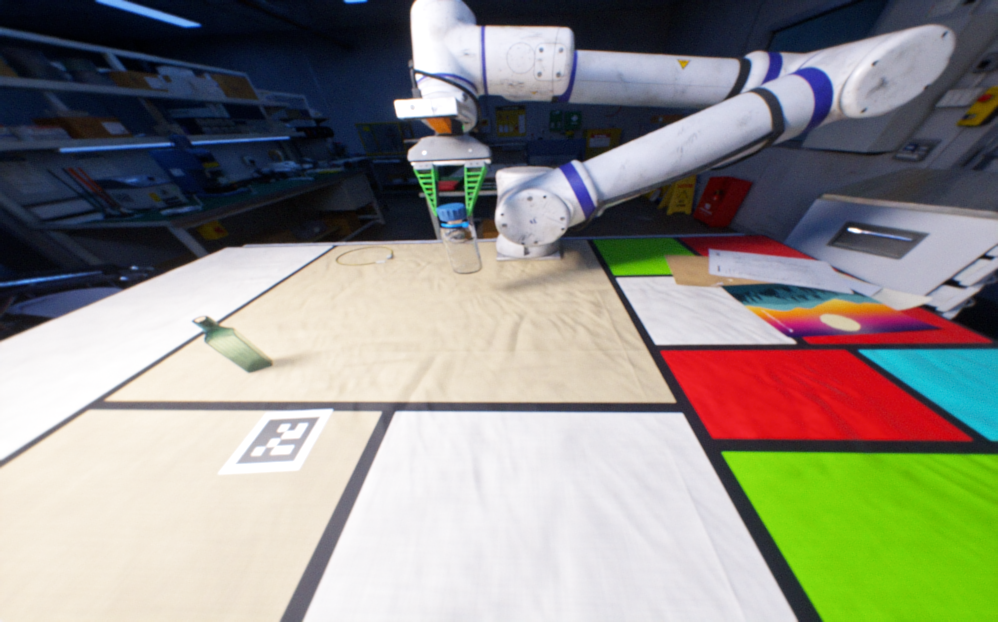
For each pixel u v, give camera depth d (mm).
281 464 361
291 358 532
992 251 799
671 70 557
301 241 2906
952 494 307
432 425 401
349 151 6026
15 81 1338
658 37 4639
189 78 2059
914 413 390
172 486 343
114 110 4998
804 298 636
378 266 878
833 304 614
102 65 4866
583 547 280
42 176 1578
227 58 4971
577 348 527
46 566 283
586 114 5435
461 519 304
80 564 283
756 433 374
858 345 507
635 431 382
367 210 4077
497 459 357
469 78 461
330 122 5644
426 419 410
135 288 808
